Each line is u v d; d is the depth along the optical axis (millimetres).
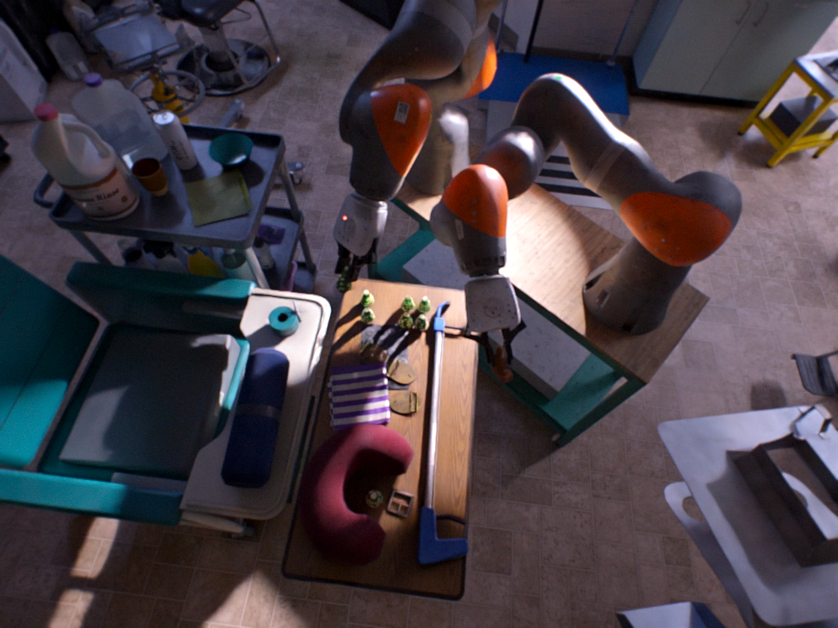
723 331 2184
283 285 1629
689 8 2449
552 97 1050
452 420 1166
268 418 1076
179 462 1240
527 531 1742
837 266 2394
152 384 1369
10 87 2489
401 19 810
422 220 1502
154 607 1584
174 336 1443
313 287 2056
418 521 1052
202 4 2423
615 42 2950
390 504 1062
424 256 2013
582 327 1312
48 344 1323
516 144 973
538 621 1608
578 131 1051
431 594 986
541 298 1352
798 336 2187
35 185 2441
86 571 1626
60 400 1364
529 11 2904
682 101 2978
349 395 1182
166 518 1065
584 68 2954
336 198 2479
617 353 1277
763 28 2492
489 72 1220
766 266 2376
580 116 1044
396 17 3152
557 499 1800
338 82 2934
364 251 920
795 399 2036
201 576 1632
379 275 2086
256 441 1040
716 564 882
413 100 790
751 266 2372
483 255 884
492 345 1872
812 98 2639
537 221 1489
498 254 891
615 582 1673
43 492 1081
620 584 1671
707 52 2631
